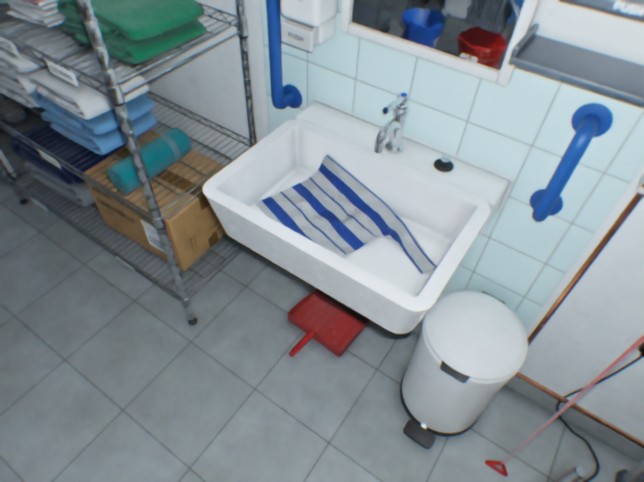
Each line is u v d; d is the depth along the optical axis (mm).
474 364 1134
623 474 1085
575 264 1112
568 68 755
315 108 1232
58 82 1377
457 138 1080
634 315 1104
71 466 1352
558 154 963
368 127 1182
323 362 1600
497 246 1211
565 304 1206
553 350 1337
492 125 1009
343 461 1387
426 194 1061
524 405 1523
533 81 902
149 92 1694
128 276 1817
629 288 1067
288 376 1562
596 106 856
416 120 1116
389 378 1570
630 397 1275
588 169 946
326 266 888
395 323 894
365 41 1063
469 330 1181
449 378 1189
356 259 1039
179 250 1561
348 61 1125
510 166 1045
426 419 1408
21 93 1569
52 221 1999
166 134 1384
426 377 1277
